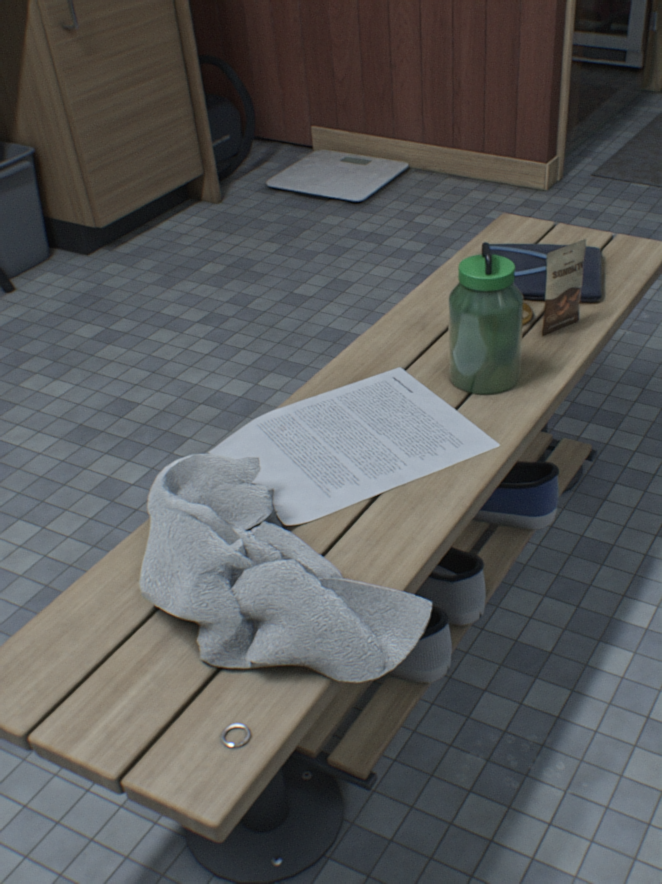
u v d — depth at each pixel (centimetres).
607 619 155.0
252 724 90.5
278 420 128.3
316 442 124.3
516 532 152.5
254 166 306.6
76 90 230.2
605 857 123.4
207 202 285.2
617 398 203.4
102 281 247.3
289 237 266.0
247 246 262.0
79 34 226.2
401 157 303.0
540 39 263.1
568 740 137.2
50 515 176.5
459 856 123.7
